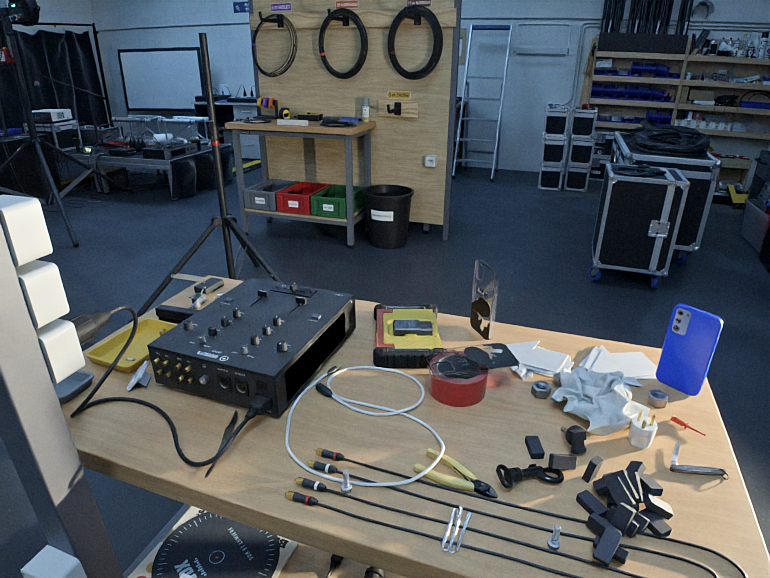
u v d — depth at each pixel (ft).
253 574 3.734
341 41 11.676
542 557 1.981
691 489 2.288
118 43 24.495
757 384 7.239
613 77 17.662
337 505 2.219
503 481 2.280
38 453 2.118
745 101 16.884
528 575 1.910
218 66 23.237
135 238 12.887
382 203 11.663
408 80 11.543
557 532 1.979
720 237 13.327
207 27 22.625
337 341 3.332
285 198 12.282
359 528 2.110
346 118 12.174
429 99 11.563
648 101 17.595
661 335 8.553
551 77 18.899
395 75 11.593
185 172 15.976
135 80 23.370
